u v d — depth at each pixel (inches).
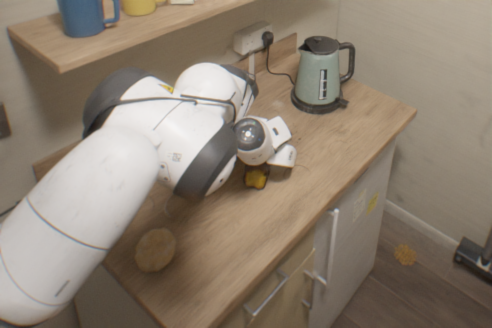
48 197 18.10
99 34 36.24
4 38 36.23
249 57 61.90
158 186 44.69
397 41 73.68
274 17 64.52
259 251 39.30
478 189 73.22
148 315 34.62
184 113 23.46
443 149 74.90
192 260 37.97
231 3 44.20
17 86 38.24
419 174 79.69
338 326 66.81
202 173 22.39
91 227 18.20
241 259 38.46
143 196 20.08
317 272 53.56
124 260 37.41
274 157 43.38
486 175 71.49
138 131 21.57
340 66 82.95
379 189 63.41
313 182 47.04
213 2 43.83
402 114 59.09
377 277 74.41
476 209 74.69
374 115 58.34
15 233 17.52
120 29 37.30
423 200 81.03
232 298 35.41
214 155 22.81
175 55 51.54
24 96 38.98
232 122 25.75
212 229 40.85
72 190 18.22
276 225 41.86
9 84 37.66
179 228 40.63
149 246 36.13
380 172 61.37
